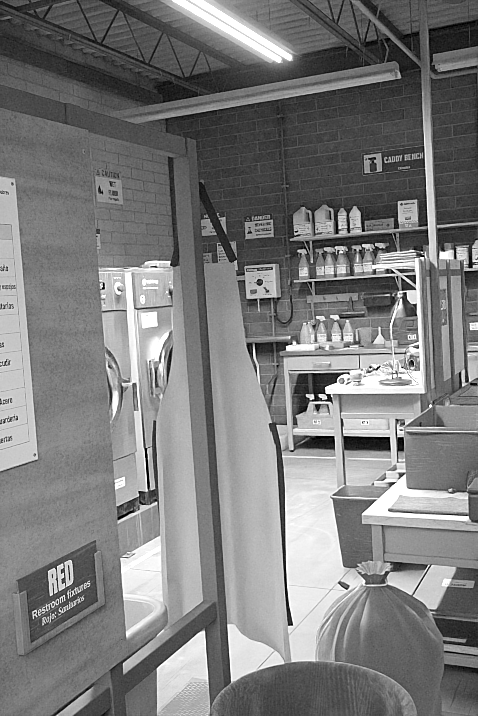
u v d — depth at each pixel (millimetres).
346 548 4221
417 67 7073
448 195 7171
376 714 1686
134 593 4064
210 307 1866
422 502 3051
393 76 6006
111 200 7373
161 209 8165
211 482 1830
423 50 4309
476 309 7162
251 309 8076
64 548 1336
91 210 1426
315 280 7511
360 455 7007
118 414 4595
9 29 6209
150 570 4392
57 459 1326
